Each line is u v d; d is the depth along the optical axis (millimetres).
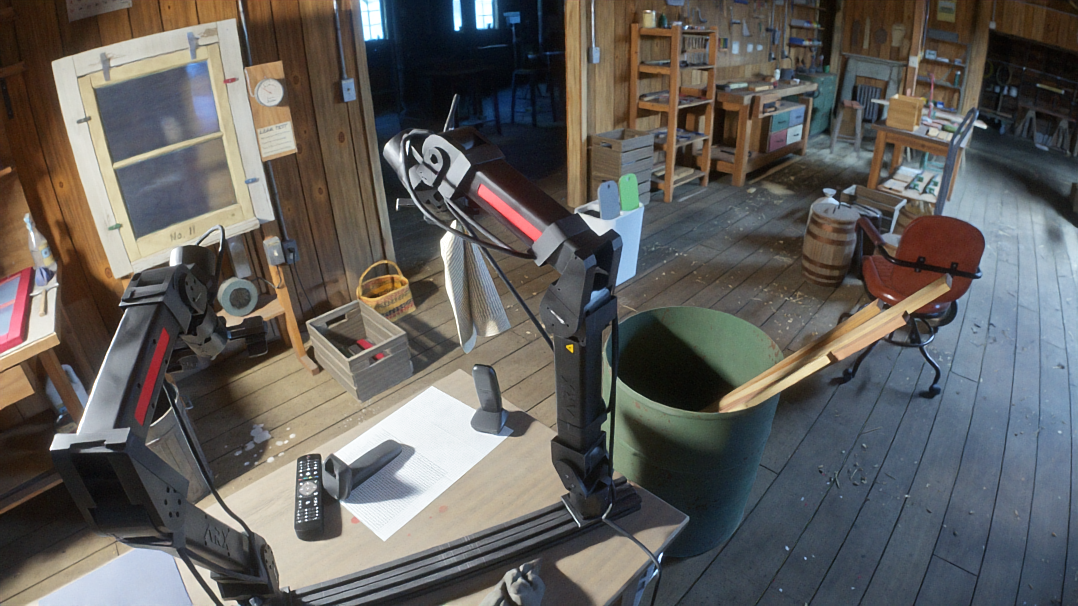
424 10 9514
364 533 830
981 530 1470
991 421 1926
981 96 8716
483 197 650
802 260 3130
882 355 2416
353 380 2207
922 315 2015
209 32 1692
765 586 1446
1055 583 1204
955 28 6272
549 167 5352
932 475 1728
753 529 1636
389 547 807
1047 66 7453
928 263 1847
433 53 9876
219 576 572
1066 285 2962
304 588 702
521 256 624
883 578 1399
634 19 3924
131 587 692
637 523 837
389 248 3104
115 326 2109
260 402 2289
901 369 2309
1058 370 2162
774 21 5658
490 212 652
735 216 4070
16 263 1623
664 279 3185
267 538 811
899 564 1431
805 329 2656
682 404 1902
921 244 1817
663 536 811
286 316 2411
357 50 2512
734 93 4302
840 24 7462
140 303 494
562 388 711
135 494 376
